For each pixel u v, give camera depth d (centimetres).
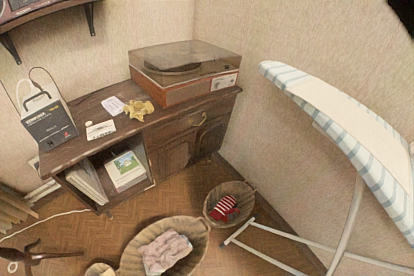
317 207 66.1
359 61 28.1
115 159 93.3
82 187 66.7
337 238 59.9
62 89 63.3
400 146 18.6
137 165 90.9
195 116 68.7
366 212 43.5
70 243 86.4
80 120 56.6
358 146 17.4
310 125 54.1
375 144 18.0
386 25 15.5
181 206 102.6
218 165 121.3
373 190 15.0
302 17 34.7
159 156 74.1
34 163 77.5
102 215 98.0
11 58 39.9
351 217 27.3
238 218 91.7
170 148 75.0
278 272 77.8
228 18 57.1
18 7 23.3
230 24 58.4
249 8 47.0
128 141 95.5
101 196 78.9
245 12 49.4
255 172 96.3
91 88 72.2
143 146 66.1
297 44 42.0
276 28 44.4
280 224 93.1
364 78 29.3
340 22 26.2
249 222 93.2
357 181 24.1
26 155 71.8
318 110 22.3
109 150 103.0
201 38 76.6
